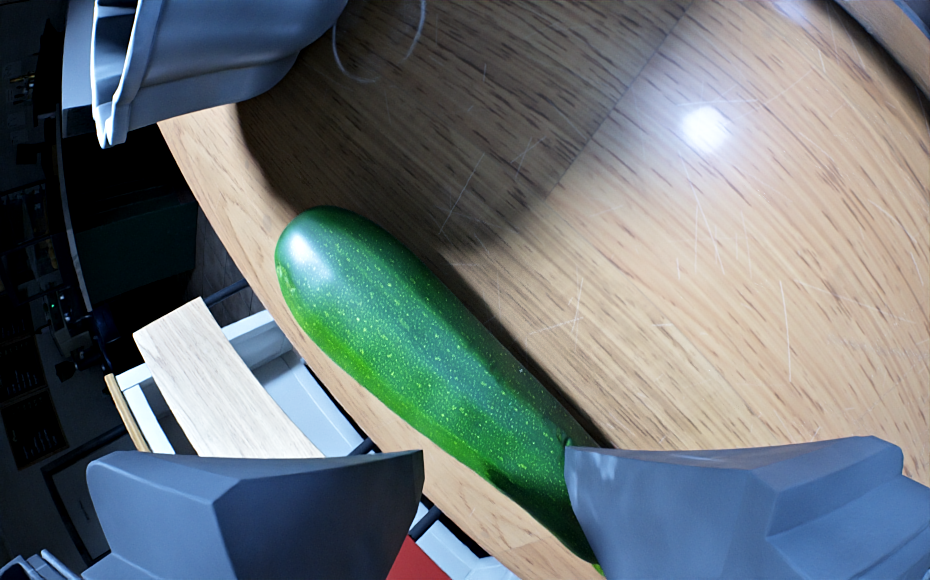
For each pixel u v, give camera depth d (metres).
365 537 0.062
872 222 0.069
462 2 0.112
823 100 0.067
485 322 0.152
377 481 0.070
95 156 1.654
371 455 0.080
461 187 0.138
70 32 0.555
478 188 0.134
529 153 0.120
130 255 1.766
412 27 0.125
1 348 1.870
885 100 0.055
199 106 0.115
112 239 1.577
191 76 0.100
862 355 0.078
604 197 0.112
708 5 0.075
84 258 1.454
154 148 2.027
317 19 0.106
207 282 2.272
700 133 0.091
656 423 0.125
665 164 0.099
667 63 0.089
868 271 0.073
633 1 0.086
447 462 0.195
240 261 0.255
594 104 0.104
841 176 0.071
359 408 0.224
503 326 0.148
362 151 0.157
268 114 0.187
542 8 0.100
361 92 0.148
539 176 0.121
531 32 0.105
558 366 0.140
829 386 0.087
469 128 0.128
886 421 0.075
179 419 0.488
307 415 1.295
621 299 0.120
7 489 1.299
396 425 0.208
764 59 0.073
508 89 0.116
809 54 0.065
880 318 0.073
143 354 0.520
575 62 0.102
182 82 0.098
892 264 0.067
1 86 1.671
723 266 0.099
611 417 0.135
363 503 0.064
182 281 2.670
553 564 0.182
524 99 0.115
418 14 0.122
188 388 0.529
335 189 0.174
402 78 0.135
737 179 0.089
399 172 0.150
